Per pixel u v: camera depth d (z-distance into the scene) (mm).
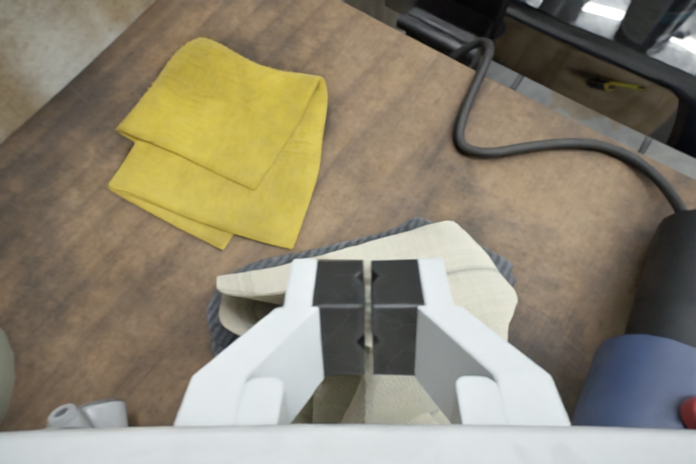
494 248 405
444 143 439
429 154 435
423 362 94
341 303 92
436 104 453
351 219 414
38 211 416
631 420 262
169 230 410
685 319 308
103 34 467
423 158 434
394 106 453
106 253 404
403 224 401
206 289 393
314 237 408
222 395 73
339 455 56
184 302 389
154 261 401
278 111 434
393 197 421
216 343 374
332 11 491
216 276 397
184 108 436
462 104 445
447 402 91
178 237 408
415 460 56
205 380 76
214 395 73
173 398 365
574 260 401
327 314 92
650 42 442
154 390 367
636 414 263
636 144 1471
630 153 425
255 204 408
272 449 57
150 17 487
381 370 100
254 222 405
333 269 100
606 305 388
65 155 435
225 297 369
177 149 421
